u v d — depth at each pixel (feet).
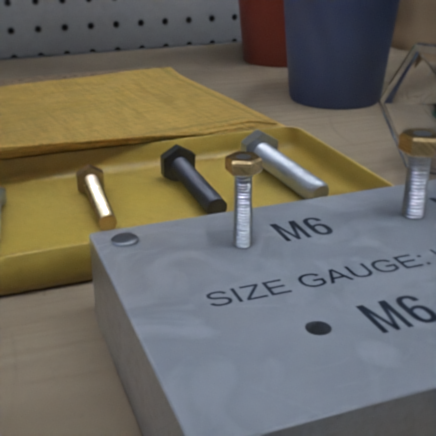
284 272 0.690
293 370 0.547
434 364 0.553
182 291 0.658
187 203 1.092
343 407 0.507
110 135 1.363
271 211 0.826
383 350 0.571
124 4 2.242
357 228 0.782
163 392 0.528
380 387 0.527
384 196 0.866
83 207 1.079
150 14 2.283
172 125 1.422
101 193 1.054
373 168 1.277
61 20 2.193
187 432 0.484
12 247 0.956
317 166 1.232
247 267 0.700
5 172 1.160
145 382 0.589
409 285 0.666
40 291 0.880
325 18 1.538
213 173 1.211
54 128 1.407
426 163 0.775
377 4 1.527
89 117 1.477
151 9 2.278
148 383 0.578
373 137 1.443
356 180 1.133
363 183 1.114
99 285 0.754
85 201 1.101
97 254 0.735
